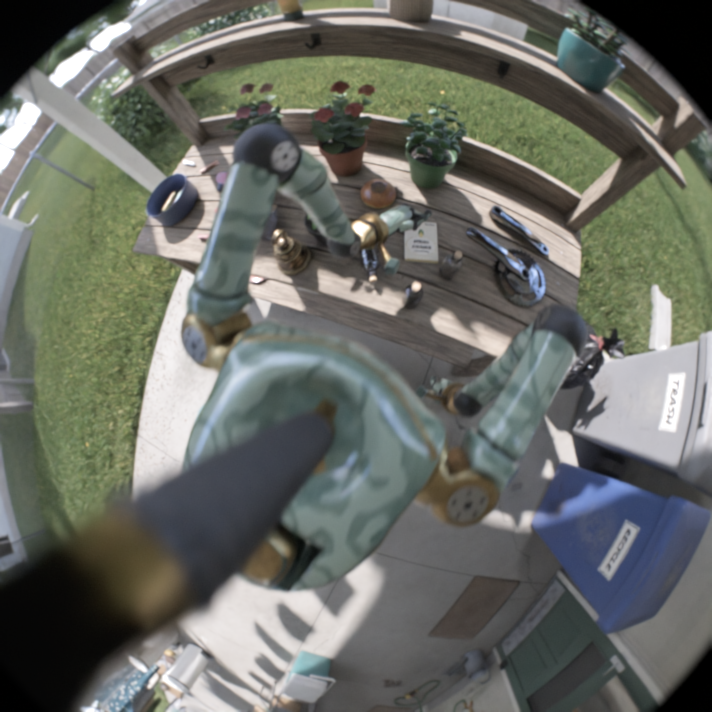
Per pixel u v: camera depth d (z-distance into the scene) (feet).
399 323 3.788
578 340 0.729
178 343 5.106
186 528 0.166
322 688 3.761
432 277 1.825
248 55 0.882
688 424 1.349
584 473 3.302
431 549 4.582
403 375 4.601
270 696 5.253
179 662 4.395
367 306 1.888
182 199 1.864
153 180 2.784
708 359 1.064
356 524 0.732
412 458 0.760
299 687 3.795
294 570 0.971
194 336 0.920
